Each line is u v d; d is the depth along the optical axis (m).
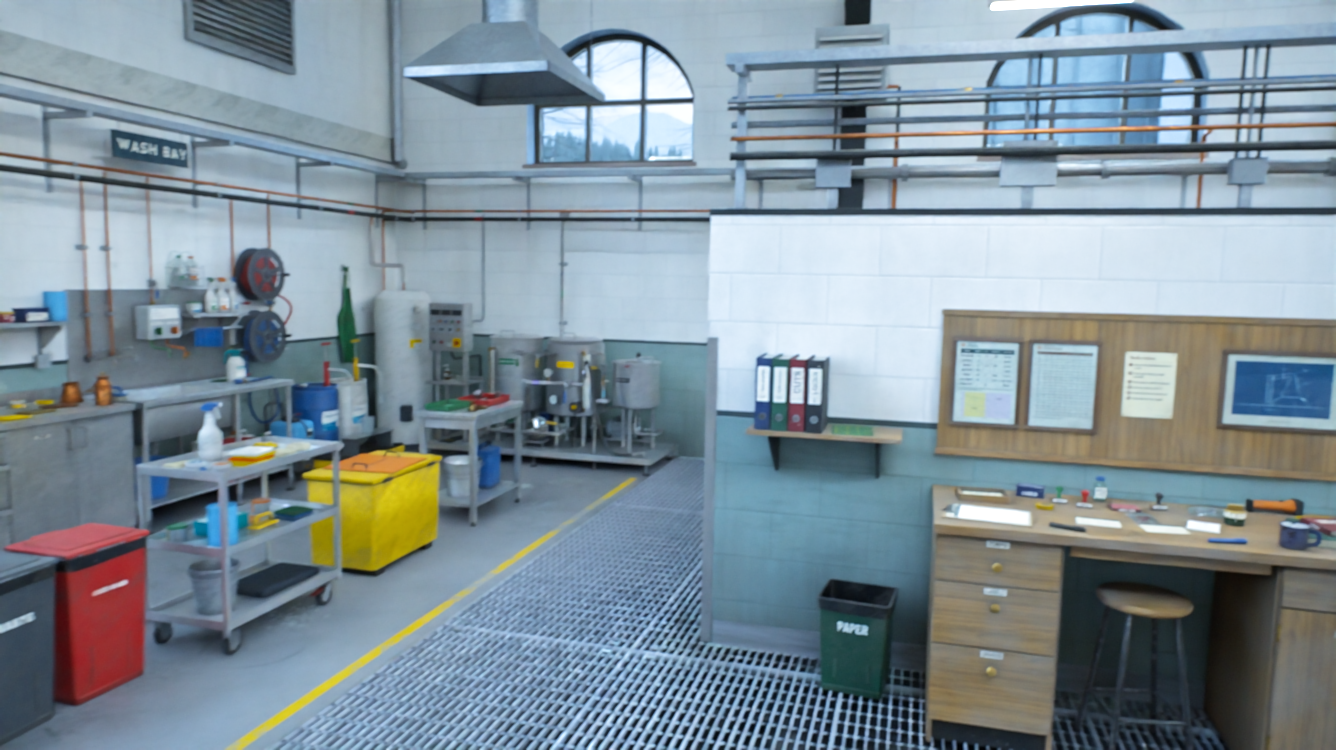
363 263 9.014
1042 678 3.297
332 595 4.889
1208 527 3.313
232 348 6.956
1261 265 3.568
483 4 6.435
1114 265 3.711
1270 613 3.122
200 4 6.821
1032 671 3.304
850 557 4.126
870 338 4.007
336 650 4.179
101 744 3.320
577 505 6.920
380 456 5.672
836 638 3.819
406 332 8.803
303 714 3.570
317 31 8.179
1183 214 3.618
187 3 6.687
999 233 3.819
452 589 5.018
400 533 5.384
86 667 3.623
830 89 7.499
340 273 8.665
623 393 8.212
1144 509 3.596
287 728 3.459
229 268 7.276
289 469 7.207
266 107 7.534
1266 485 3.638
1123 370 3.718
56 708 3.584
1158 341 3.672
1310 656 3.053
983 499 3.658
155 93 6.452
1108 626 3.853
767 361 3.852
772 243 4.084
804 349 4.091
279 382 7.005
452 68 6.105
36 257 5.694
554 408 8.450
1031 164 3.796
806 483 4.149
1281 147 3.510
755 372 4.163
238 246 7.360
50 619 3.456
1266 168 3.566
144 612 3.870
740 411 4.201
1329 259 3.504
